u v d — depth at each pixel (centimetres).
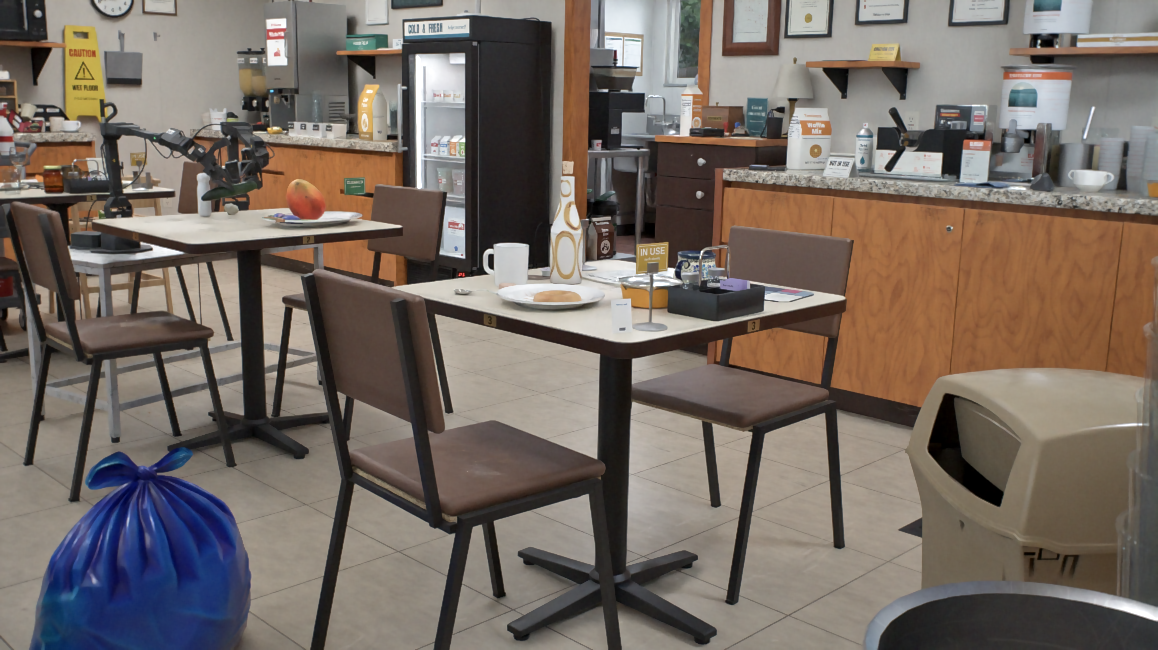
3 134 526.3
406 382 193.1
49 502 319.5
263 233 342.6
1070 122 426.2
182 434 385.2
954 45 455.3
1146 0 401.7
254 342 372.9
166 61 783.7
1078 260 353.8
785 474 356.2
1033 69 387.8
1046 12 403.3
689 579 276.6
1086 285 353.0
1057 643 35.2
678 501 330.3
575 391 452.1
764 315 226.9
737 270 304.7
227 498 325.5
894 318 403.3
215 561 216.8
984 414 181.3
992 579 172.2
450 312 233.4
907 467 365.5
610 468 254.7
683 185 509.7
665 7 945.6
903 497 337.5
